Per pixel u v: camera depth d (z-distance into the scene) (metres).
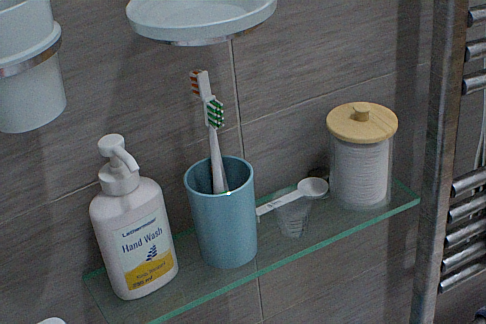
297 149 0.764
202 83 0.596
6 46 0.421
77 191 0.643
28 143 0.580
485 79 0.717
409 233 0.977
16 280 0.666
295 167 0.780
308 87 0.714
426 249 0.878
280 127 0.730
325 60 0.702
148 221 0.625
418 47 0.757
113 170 0.588
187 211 0.736
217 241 0.671
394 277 1.026
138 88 0.607
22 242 0.643
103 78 0.581
